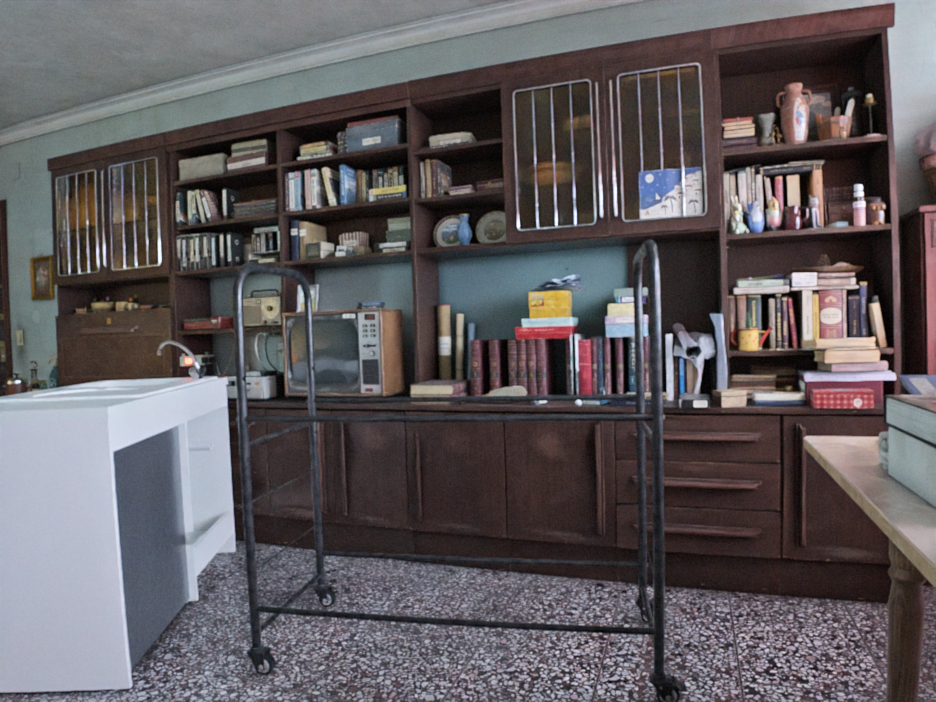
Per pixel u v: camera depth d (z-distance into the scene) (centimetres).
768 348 245.1
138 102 370.1
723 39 232.1
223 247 324.0
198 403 247.2
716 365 250.8
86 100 372.9
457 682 175.2
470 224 299.4
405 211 306.8
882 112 219.5
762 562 223.3
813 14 219.6
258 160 312.9
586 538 242.2
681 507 229.6
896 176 238.4
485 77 265.5
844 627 194.6
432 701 166.0
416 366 283.7
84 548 169.6
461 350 299.1
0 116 387.5
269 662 180.0
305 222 307.7
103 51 310.2
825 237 236.4
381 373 273.2
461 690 171.0
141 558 191.8
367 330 275.6
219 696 169.5
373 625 212.4
